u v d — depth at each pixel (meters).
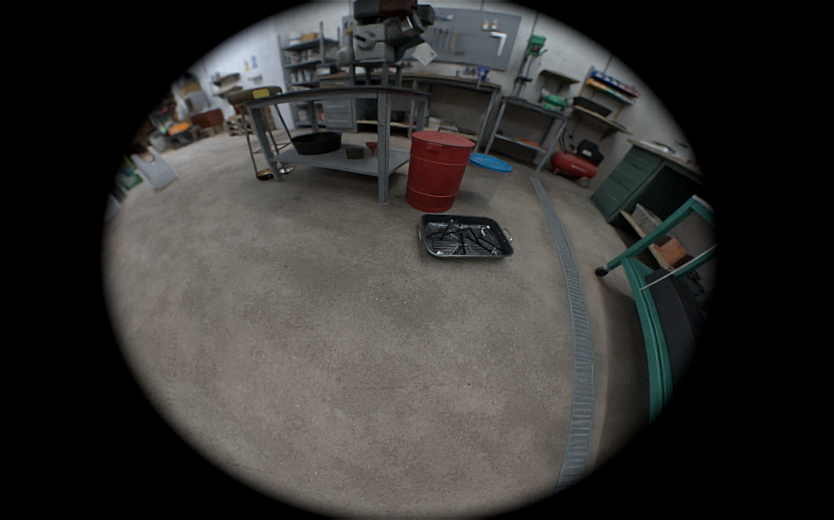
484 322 0.560
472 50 1.250
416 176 0.792
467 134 1.939
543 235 0.932
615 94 0.926
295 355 0.430
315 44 1.371
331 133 1.077
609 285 0.721
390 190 1.068
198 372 0.321
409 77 1.406
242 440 0.236
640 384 0.365
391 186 1.105
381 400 0.383
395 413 0.362
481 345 0.506
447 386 0.420
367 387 0.402
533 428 0.328
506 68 1.312
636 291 0.471
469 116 2.016
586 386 0.399
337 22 1.160
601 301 0.647
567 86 1.214
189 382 0.291
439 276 0.672
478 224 0.897
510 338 0.525
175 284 0.487
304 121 2.457
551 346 0.506
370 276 0.643
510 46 1.090
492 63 1.316
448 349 0.494
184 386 0.277
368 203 0.951
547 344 0.511
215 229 0.724
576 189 1.718
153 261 0.529
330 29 1.254
